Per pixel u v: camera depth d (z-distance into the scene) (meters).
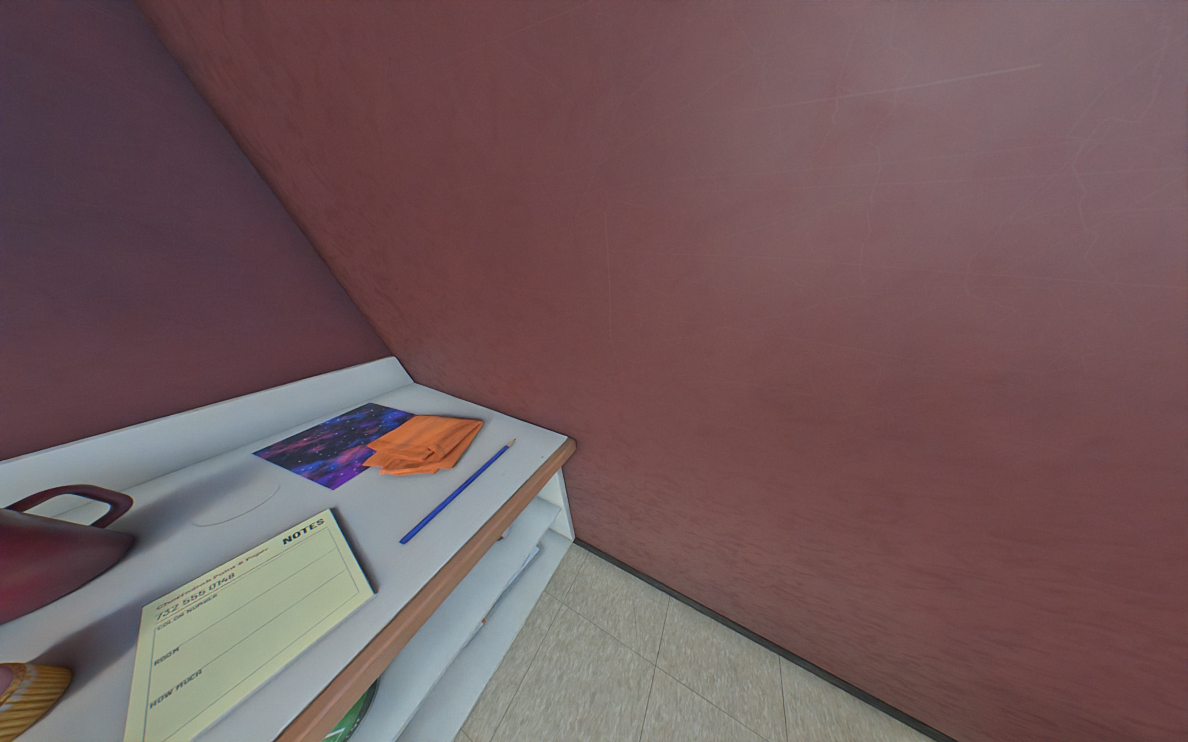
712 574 0.489
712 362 0.189
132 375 0.266
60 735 0.137
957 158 0.091
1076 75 0.074
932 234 0.105
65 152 0.208
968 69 0.081
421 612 0.190
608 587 0.772
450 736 0.476
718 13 0.094
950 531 0.193
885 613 0.308
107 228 0.231
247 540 0.231
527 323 0.253
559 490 0.514
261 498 0.271
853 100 0.093
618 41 0.109
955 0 0.075
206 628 0.174
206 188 0.266
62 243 0.218
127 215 0.237
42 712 0.143
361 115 0.185
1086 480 0.136
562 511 0.617
